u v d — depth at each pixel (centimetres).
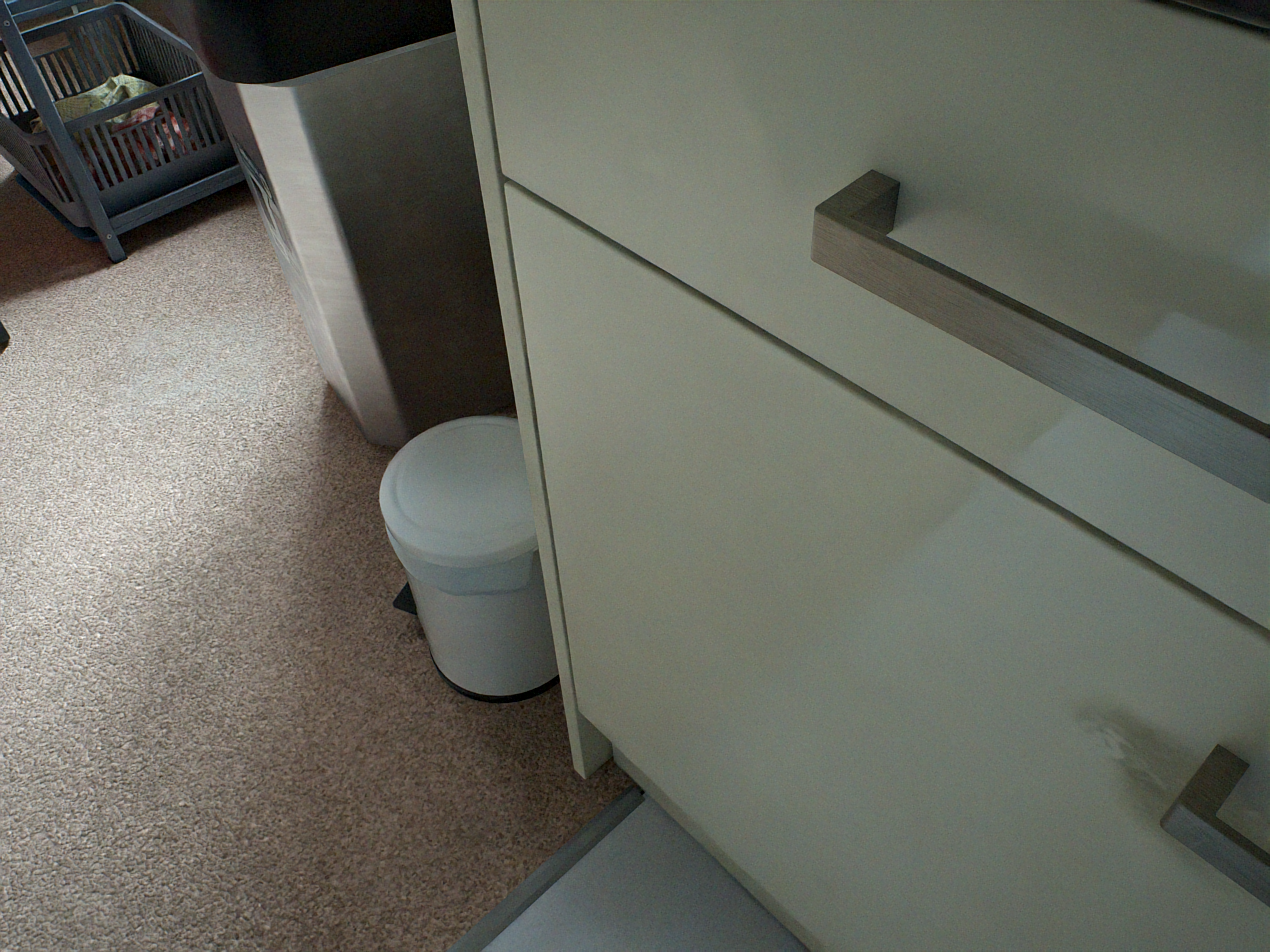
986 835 52.8
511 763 105.9
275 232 121.0
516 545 92.2
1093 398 29.5
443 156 110.4
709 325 46.9
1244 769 36.7
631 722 84.2
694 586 62.3
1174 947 46.0
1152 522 34.3
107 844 101.3
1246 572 32.7
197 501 131.8
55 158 155.6
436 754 106.8
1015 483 38.5
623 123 43.7
